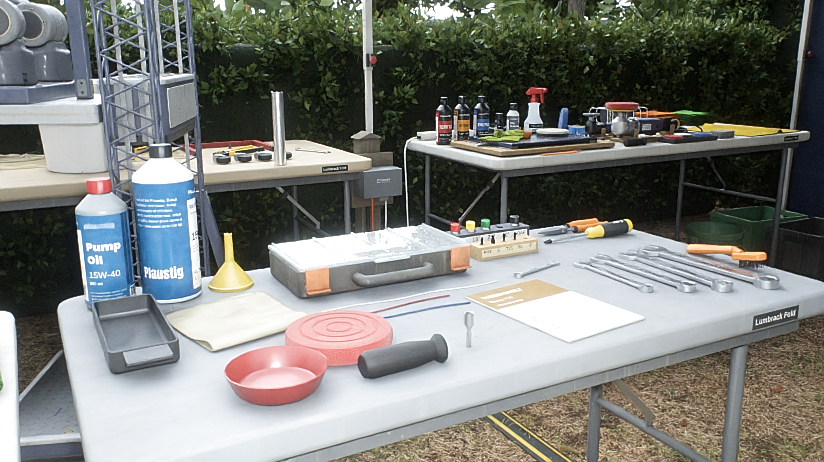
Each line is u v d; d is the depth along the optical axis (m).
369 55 3.156
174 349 0.858
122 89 1.729
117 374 0.836
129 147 1.761
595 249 1.354
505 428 2.202
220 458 0.691
